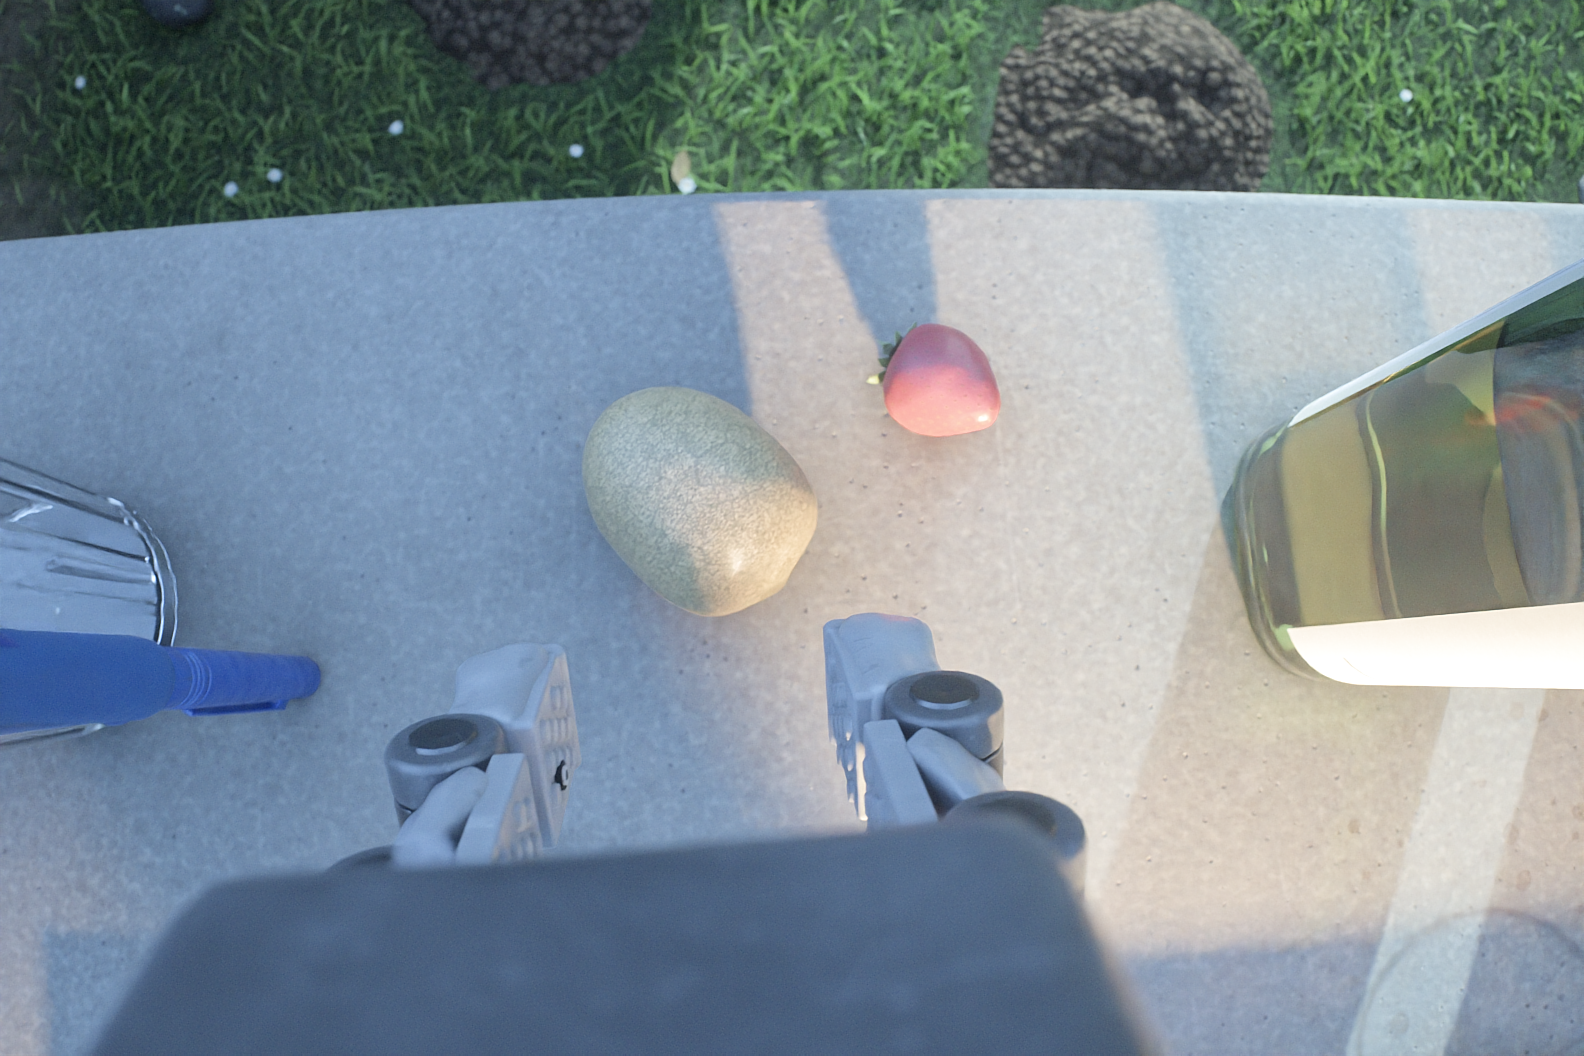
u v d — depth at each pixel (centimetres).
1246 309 25.5
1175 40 109.4
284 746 24.8
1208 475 25.1
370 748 24.7
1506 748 24.3
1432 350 16.5
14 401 25.8
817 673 24.7
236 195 116.8
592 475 21.2
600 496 21.2
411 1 118.4
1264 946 23.9
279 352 25.8
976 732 11.4
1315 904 24.0
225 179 117.1
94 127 118.2
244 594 25.2
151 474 25.5
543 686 12.9
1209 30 113.7
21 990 24.2
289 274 26.0
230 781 24.7
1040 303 25.6
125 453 25.6
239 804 24.6
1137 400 25.3
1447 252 25.6
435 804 10.5
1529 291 14.3
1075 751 24.5
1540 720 24.3
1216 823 24.2
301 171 117.0
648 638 24.9
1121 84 110.1
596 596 25.0
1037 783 24.4
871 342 25.5
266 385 25.7
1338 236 25.6
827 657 14.1
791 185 115.6
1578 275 13.0
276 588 25.2
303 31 118.9
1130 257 25.7
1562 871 23.9
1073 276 25.6
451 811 10.2
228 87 118.3
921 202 25.9
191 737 24.8
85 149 116.3
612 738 24.7
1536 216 25.6
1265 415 25.2
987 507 25.1
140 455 25.6
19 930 24.4
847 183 115.6
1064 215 25.8
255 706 23.1
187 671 18.9
